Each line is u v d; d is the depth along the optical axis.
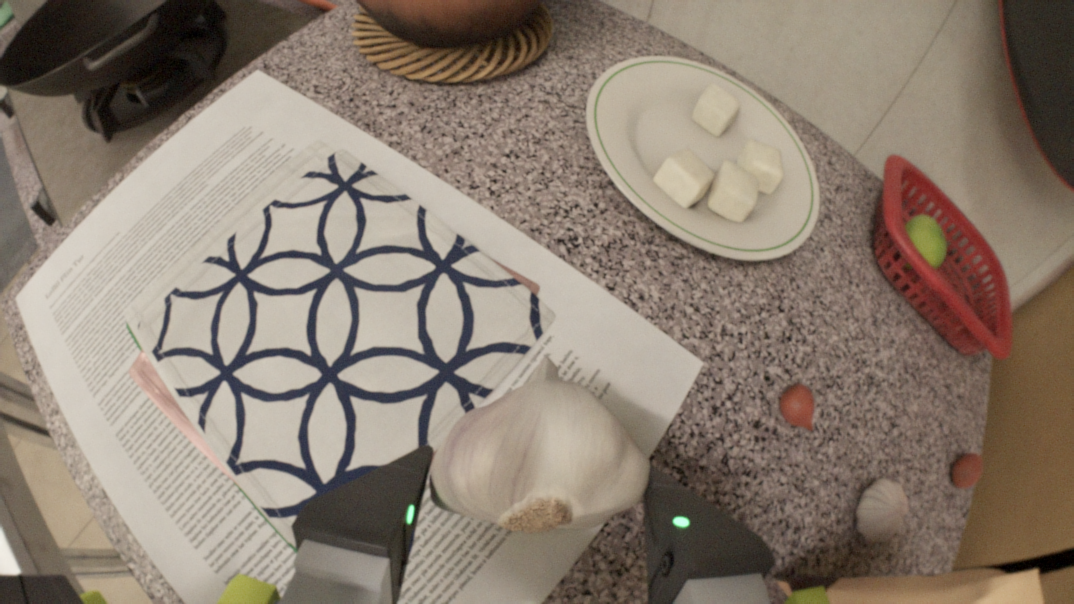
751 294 0.261
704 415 0.230
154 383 0.252
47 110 0.496
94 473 0.228
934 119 0.221
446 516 0.216
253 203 0.308
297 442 0.233
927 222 0.207
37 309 0.283
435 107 0.345
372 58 0.357
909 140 0.256
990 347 0.171
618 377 0.244
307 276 0.278
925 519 0.168
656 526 0.122
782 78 0.332
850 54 0.259
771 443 0.217
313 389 0.246
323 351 0.255
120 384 0.254
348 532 0.105
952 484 0.173
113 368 0.259
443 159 0.320
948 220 0.237
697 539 0.099
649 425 0.230
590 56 0.370
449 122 0.336
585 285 0.270
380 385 0.245
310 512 0.111
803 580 0.155
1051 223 0.137
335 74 0.372
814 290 0.258
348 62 0.378
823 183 0.301
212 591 0.198
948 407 0.201
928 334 0.231
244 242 0.292
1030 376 0.157
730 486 0.210
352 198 0.302
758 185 0.265
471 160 0.318
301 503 0.217
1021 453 0.135
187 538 0.211
